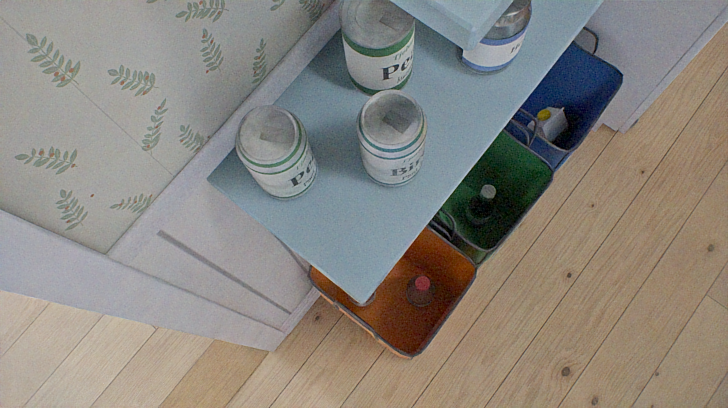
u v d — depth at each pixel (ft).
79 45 1.304
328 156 2.158
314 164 2.019
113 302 2.090
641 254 5.012
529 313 4.931
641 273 4.970
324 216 2.099
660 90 4.320
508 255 5.066
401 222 2.079
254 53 1.914
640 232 5.061
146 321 2.426
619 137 5.293
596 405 4.717
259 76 2.029
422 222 2.075
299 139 1.800
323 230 2.085
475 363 4.848
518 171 4.317
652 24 3.855
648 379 4.748
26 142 1.352
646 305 4.900
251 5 1.739
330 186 2.127
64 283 1.762
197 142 1.965
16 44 1.171
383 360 4.890
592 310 4.911
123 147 1.659
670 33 3.815
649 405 4.696
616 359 4.800
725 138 5.241
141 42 1.459
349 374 4.875
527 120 5.366
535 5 2.276
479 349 4.875
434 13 0.895
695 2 3.495
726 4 3.369
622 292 4.937
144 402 4.900
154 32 1.475
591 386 4.756
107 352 5.023
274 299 4.063
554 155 4.056
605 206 5.135
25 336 5.094
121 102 1.536
